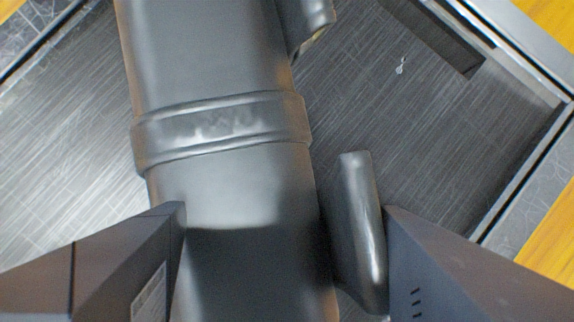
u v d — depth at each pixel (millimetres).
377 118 351
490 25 356
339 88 351
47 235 314
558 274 337
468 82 364
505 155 360
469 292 90
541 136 353
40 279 91
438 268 106
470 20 354
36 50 319
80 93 329
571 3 367
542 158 347
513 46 357
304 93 347
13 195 315
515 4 361
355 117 350
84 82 330
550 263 338
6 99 314
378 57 358
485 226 334
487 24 357
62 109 326
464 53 382
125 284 103
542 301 87
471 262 108
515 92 367
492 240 332
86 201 320
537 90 365
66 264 99
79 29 327
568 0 367
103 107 329
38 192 317
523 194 339
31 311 77
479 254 114
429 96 359
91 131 326
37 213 315
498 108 364
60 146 322
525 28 356
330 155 344
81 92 329
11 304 80
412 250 126
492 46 359
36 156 320
